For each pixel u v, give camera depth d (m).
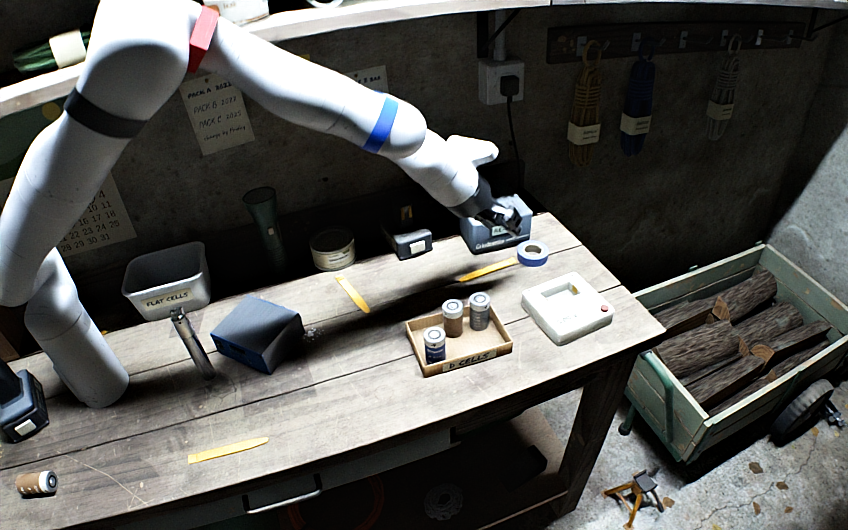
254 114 0.878
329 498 1.225
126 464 0.653
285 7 0.688
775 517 1.243
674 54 1.134
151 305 0.859
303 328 0.844
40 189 0.438
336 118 0.536
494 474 1.263
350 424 0.709
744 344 1.452
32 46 0.545
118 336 0.863
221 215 0.974
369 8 0.616
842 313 1.386
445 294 0.916
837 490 1.269
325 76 0.513
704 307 1.465
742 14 1.126
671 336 1.462
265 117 0.889
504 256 0.993
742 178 1.551
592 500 1.367
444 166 0.670
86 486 0.620
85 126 0.394
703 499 1.325
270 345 0.768
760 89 1.323
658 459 1.448
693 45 1.112
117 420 0.714
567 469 1.184
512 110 1.077
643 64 1.034
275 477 0.658
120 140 0.429
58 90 0.516
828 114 1.416
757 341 1.456
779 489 1.309
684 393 1.192
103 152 0.431
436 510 1.164
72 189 0.451
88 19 0.662
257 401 0.748
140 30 0.345
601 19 1.007
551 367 0.773
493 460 1.295
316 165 0.990
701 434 1.149
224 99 0.836
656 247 1.588
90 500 0.603
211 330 0.868
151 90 0.389
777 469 1.362
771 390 1.190
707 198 1.539
